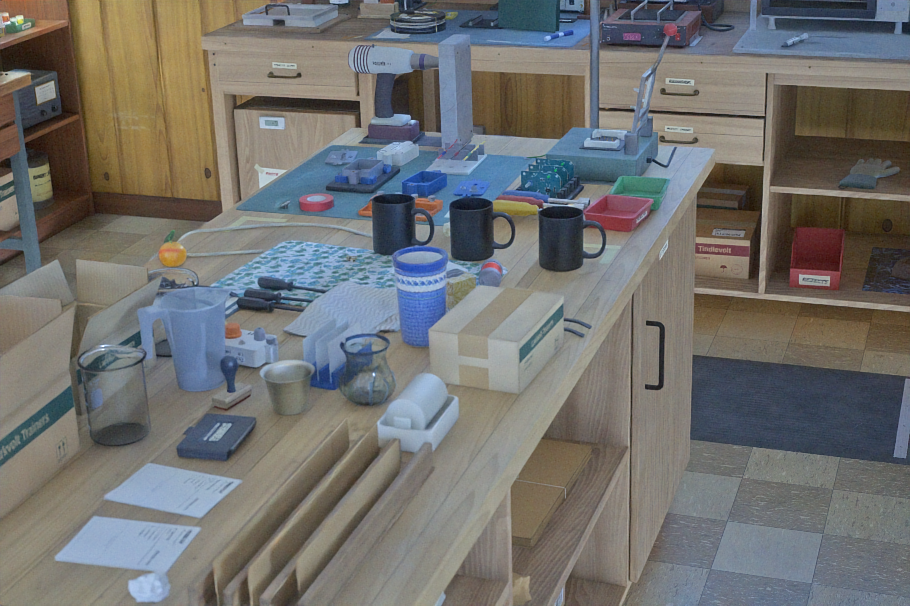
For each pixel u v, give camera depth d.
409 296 2.357
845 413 4.146
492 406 2.182
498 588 2.242
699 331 4.738
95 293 2.367
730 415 4.160
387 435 2.052
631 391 3.168
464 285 2.529
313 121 4.905
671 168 3.281
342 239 2.906
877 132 4.968
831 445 3.970
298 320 2.489
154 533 1.866
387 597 1.717
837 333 4.686
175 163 5.914
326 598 1.689
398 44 4.645
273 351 2.335
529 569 2.608
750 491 3.761
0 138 4.924
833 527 3.581
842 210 5.103
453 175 3.278
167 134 5.878
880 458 3.896
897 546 3.489
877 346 4.580
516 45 4.553
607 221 2.895
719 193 5.051
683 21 4.464
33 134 5.634
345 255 2.810
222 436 2.084
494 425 2.124
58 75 5.879
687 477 3.841
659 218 2.962
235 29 4.930
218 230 2.973
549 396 2.208
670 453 3.392
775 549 3.497
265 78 4.851
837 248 4.783
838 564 3.426
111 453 2.080
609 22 4.485
